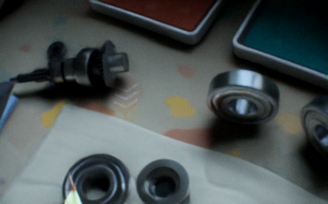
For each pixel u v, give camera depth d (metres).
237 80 0.304
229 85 0.305
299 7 0.403
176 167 0.290
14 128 0.391
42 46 0.450
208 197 0.320
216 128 0.355
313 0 0.406
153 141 0.357
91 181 0.339
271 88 0.307
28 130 0.386
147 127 0.367
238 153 0.338
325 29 0.381
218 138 0.349
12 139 0.384
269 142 0.339
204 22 0.403
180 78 0.392
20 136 0.384
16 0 0.511
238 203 0.313
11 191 0.350
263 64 0.378
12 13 0.496
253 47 0.382
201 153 0.343
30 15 0.487
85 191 0.332
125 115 0.378
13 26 0.481
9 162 0.369
